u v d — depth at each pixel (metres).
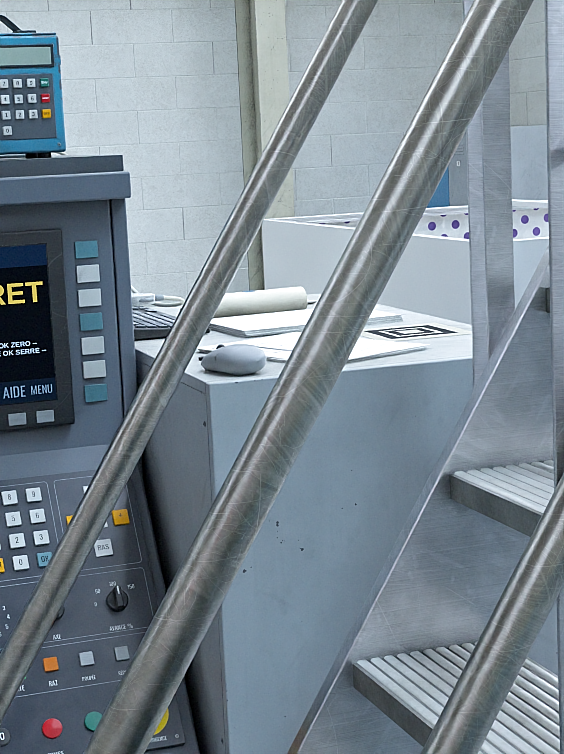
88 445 2.444
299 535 2.177
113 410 2.449
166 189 9.700
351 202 10.107
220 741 2.224
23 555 2.316
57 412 2.404
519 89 9.662
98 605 2.312
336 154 10.031
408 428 2.210
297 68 9.871
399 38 10.066
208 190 9.788
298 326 2.595
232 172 9.825
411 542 2.023
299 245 3.969
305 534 2.180
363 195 10.129
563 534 1.240
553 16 1.220
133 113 9.572
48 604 1.910
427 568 2.036
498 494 1.906
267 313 2.786
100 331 2.426
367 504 2.205
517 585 1.245
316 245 3.858
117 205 2.408
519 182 9.058
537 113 9.478
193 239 9.801
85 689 2.248
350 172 10.079
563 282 1.254
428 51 10.143
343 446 2.181
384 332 2.537
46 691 2.233
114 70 9.499
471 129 2.053
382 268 1.159
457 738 1.234
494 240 2.034
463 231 4.434
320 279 3.855
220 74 9.718
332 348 1.154
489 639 1.243
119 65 9.505
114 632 2.298
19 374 2.376
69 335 2.411
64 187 2.338
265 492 1.152
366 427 2.189
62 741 2.205
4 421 2.380
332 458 2.178
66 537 1.918
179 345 1.922
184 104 9.666
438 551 2.038
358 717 2.032
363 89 10.033
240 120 9.797
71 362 2.418
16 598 2.287
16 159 2.423
